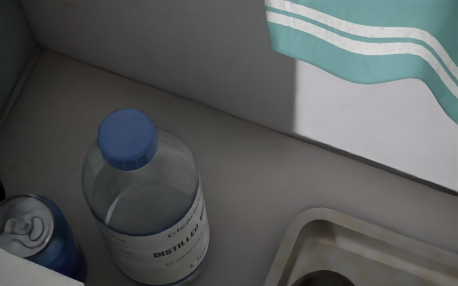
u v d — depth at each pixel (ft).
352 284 2.933
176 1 2.811
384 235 3.048
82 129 3.301
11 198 2.798
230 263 3.116
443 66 2.050
